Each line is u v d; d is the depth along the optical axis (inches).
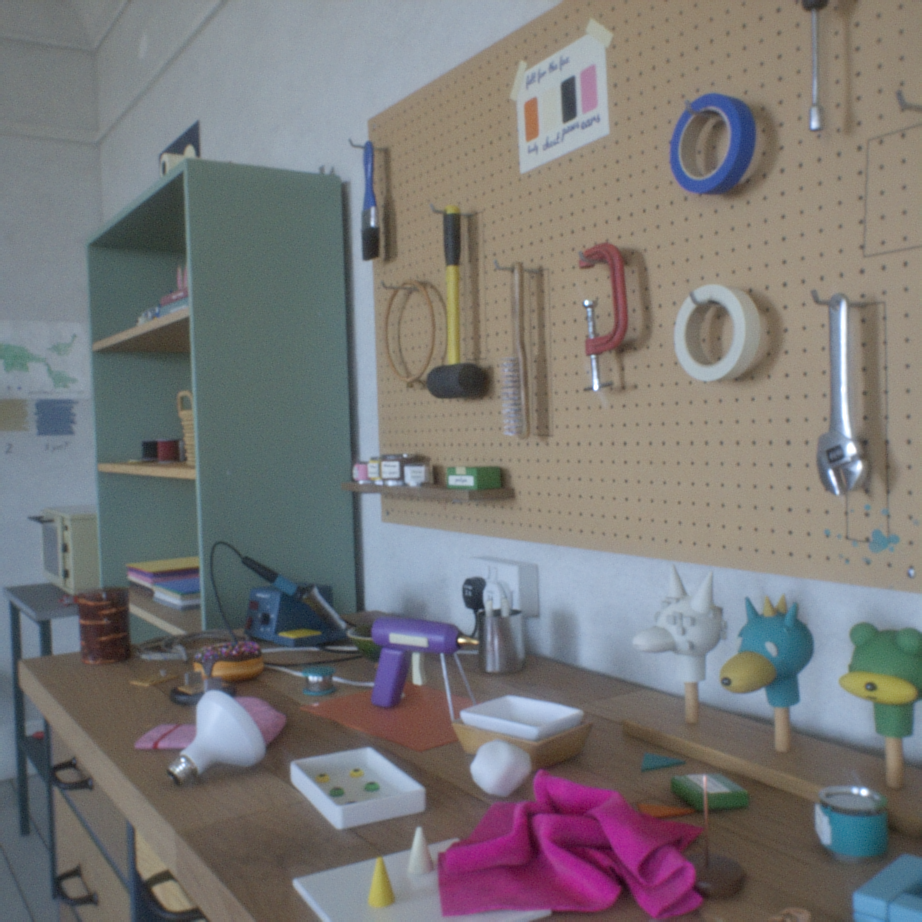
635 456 54.03
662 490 52.40
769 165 45.62
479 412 66.74
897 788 36.55
